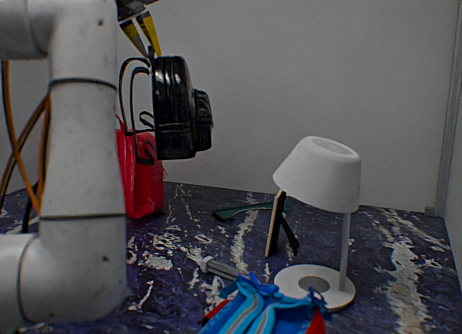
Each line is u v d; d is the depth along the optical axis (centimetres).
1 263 55.6
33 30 61.6
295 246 116.0
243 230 131.0
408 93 137.7
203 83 166.7
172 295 95.6
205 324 81.3
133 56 176.9
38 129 182.5
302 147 85.4
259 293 83.3
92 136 60.1
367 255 113.9
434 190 141.6
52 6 60.9
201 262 105.5
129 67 179.0
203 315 88.0
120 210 61.6
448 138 134.0
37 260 56.7
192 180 180.0
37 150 183.0
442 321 85.2
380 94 141.2
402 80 137.5
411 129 139.9
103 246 57.9
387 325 84.2
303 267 104.2
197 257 113.6
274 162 162.5
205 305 91.6
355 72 142.7
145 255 115.3
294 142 157.3
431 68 133.3
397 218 139.8
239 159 168.4
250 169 167.4
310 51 147.0
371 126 144.8
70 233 56.4
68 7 61.0
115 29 65.7
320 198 81.5
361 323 84.9
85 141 59.5
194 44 164.3
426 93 135.6
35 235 61.4
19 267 55.8
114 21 65.5
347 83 144.6
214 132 170.0
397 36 135.0
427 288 97.4
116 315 88.6
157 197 145.1
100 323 86.0
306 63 148.6
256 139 163.2
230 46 158.5
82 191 57.7
